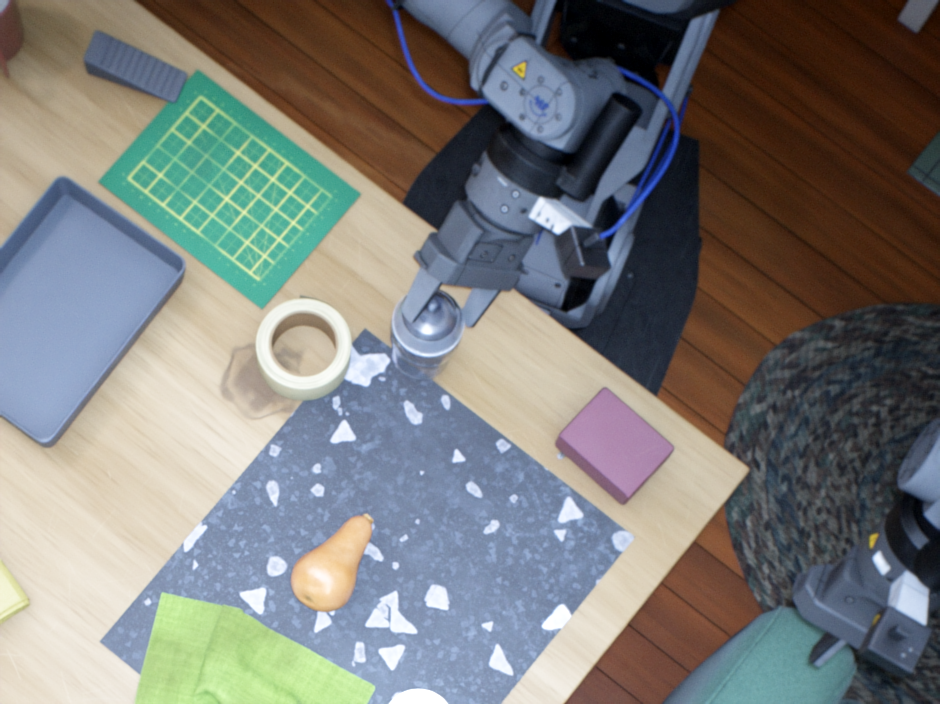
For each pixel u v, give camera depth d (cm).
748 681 196.1
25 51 195.0
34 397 187.5
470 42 161.8
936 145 270.9
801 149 271.5
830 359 264.9
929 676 256.2
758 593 258.6
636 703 256.4
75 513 185.6
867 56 274.1
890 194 270.0
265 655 182.4
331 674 182.0
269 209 191.1
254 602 183.6
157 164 192.2
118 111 193.7
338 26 275.9
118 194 191.6
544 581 183.6
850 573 149.7
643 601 183.4
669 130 254.0
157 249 188.8
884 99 272.8
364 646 182.6
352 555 179.6
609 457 181.7
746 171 270.9
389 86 274.0
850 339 265.6
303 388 183.8
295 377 184.1
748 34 274.9
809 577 153.7
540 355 188.2
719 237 269.0
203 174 191.9
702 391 264.7
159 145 192.6
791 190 270.3
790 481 261.5
